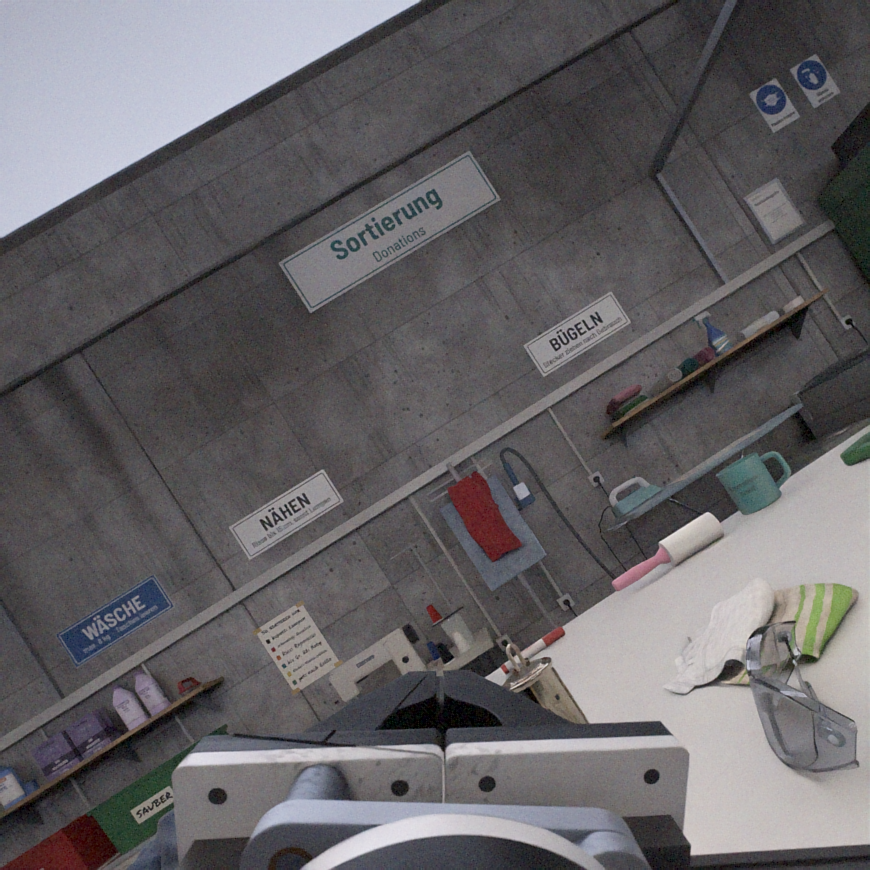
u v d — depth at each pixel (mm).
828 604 436
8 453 2979
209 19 3223
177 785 86
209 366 3052
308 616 3037
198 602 3011
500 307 3151
